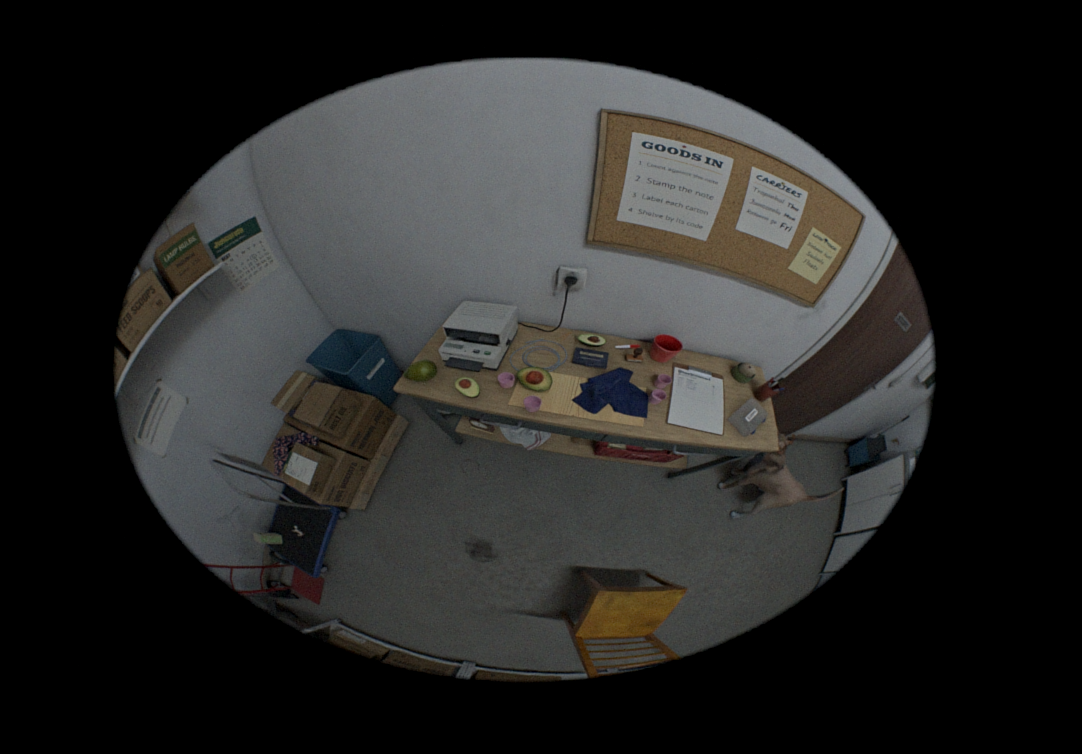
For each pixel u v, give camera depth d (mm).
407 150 422
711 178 346
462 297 1021
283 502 710
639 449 1328
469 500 1305
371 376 1429
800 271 463
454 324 825
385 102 194
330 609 523
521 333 1014
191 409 551
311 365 1388
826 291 456
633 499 1287
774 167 208
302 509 1000
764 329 743
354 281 1039
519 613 756
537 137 371
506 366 905
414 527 1161
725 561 861
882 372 532
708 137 221
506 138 383
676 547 1023
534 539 1142
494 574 973
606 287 820
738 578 710
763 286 578
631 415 768
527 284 890
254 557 577
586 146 376
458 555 1054
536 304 973
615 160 392
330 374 1355
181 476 375
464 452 1513
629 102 190
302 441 1073
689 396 810
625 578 913
